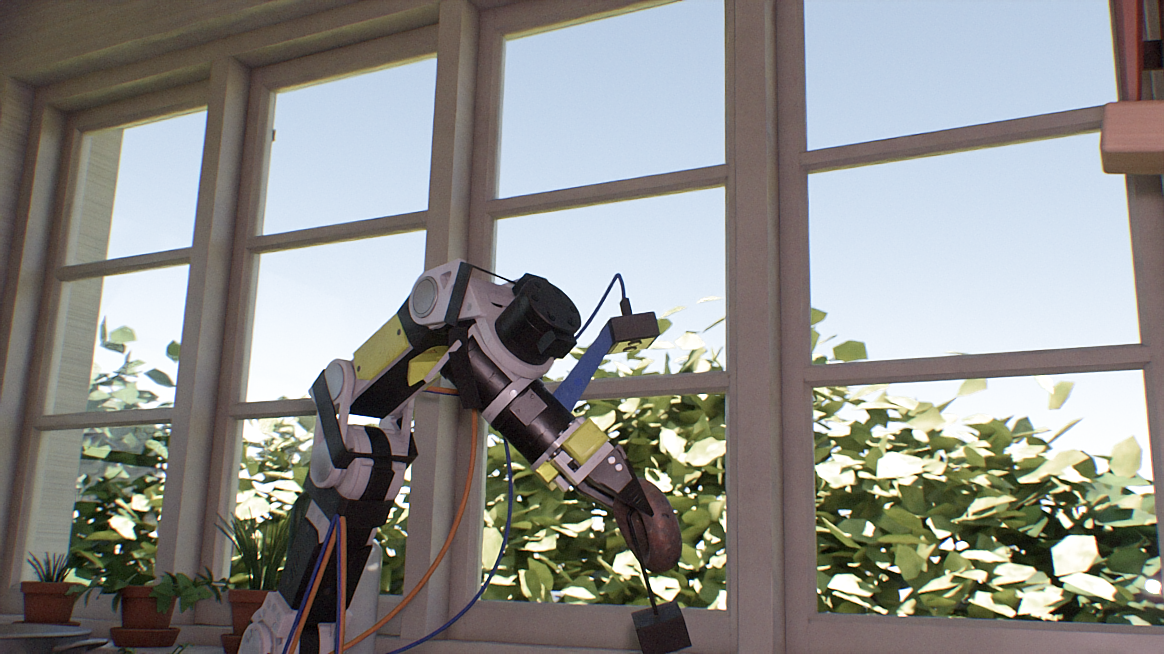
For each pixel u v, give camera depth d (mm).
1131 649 1151
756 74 1442
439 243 1623
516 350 863
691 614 1380
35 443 2031
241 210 1906
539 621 1473
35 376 2063
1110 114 614
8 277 2080
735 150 1433
